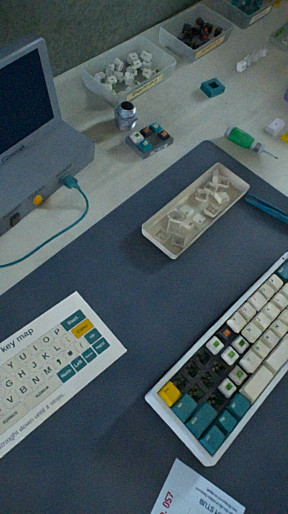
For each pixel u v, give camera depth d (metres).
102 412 0.447
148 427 0.447
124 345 0.488
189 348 0.499
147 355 0.486
